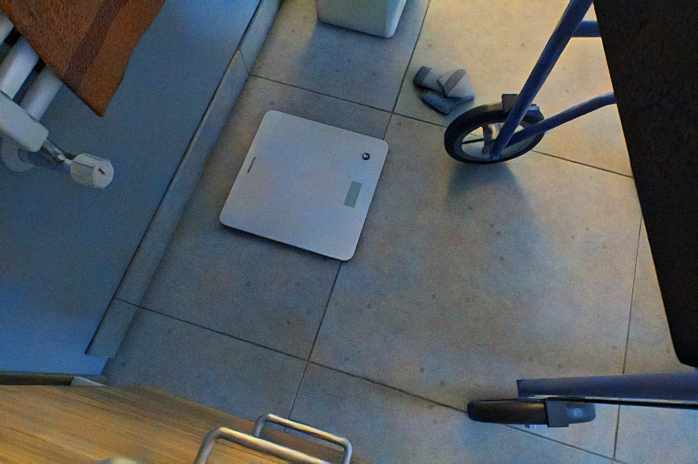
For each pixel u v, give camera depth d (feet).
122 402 1.787
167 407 1.996
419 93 3.436
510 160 3.260
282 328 2.855
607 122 3.373
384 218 3.104
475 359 2.808
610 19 1.544
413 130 3.331
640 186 1.396
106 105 1.752
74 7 1.488
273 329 2.852
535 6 3.725
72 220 2.153
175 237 3.041
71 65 1.549
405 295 2.933
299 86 3.443
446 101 3.320
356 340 2.837
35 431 1.100
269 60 3.517
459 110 3.392
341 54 3.544
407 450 2.638
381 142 3.211
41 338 2.180
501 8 3.714
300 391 2.736
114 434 1.298
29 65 1.428
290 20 3.646
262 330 2.849
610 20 1.544
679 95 1.222
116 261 2.585
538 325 2.881
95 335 2.573
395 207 3.131
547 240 3.066
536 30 3.644
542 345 2.841
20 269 1.938
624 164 3.261
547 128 2.586
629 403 1.474
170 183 2.884
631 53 1.430
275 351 2.814
